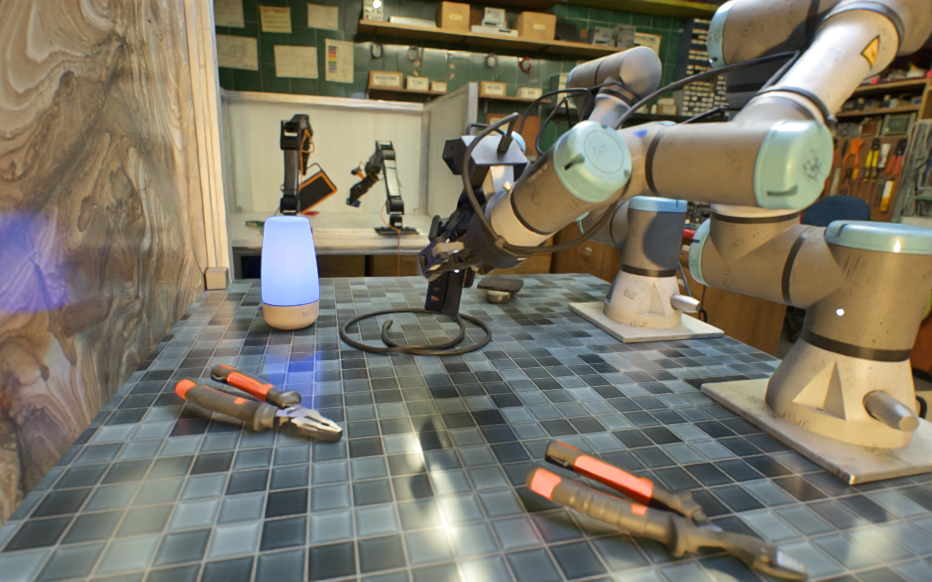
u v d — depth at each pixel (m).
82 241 0.473
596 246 3.591
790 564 0.335
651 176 0.422
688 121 0.555
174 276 0.756
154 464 0.420
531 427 0.504
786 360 0.542
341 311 0.852
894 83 3.517
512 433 0.492
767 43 0.480
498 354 0.691
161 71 0.721
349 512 0.373
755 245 0.547
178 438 0.459
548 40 3.795
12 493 0.359
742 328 2.689
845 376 0.483
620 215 0.840
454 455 0.451
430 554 0.337
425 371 0.626
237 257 3.021
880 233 0.453
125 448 0.441
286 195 2.173
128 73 0.597
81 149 0.476
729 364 0.690
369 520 0.366
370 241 2.216
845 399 0.481
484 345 0.723
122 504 0.372
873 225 0.477
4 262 0.357
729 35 0.505
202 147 0.918
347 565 0.325
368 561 0.329
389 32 3.693
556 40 3.878
